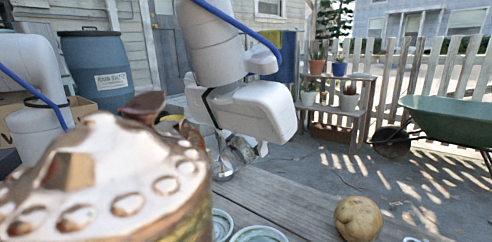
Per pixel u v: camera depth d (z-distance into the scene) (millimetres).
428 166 2168
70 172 100
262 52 323
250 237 396
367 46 2582
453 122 1735
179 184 111
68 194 96
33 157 423
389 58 2483
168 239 103
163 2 3320
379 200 1737
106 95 2315
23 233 85
